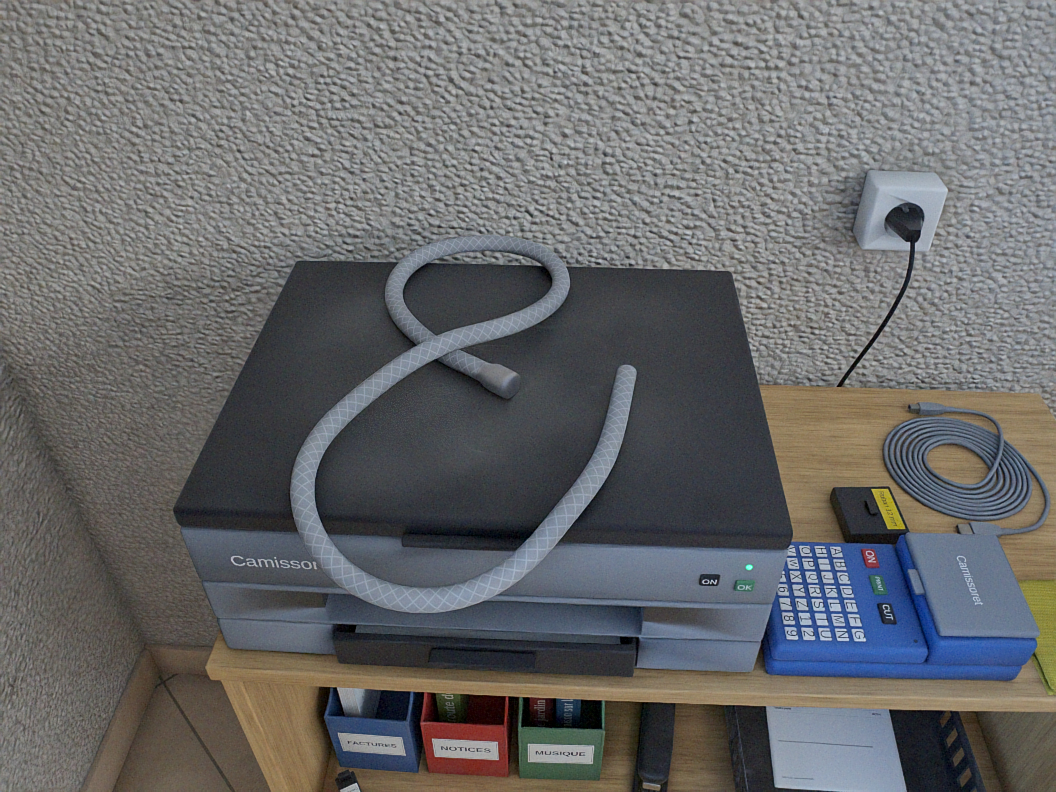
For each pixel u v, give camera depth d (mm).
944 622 634
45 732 1150
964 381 993
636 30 760
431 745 914
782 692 657
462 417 647
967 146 811
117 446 1135
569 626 644
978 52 754
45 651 1150
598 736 885
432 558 593
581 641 670
